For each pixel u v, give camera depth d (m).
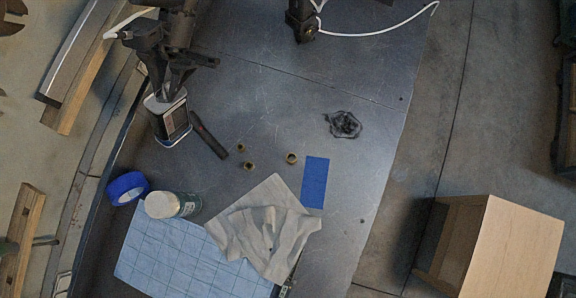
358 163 0.820
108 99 0.678
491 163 1.716
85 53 0.491
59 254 0.597
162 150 0.829
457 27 1.914
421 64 1.851
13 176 0.433
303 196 0.801
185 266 0.761
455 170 1.709
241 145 0.816
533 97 1.809
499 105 1.795
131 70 0.694
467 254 1.303
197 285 0.750
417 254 1.610
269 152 0.827
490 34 1.908
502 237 1.094
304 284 0.753
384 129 0.839
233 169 0.817
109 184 0.694
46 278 0.583
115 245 0.771
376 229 1.644
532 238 1.088
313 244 0.776
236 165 0.820
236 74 0.875
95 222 0.710
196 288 0.748
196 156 0.825
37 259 0.532
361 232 0.781
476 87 1.820
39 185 0.507
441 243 1.388
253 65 0.880
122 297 0.738
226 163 0.821
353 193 0.803
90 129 0.627
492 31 1.913
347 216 0.790
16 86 0.393
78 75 0.486
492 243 1.090
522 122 1.771
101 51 0.495
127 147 0.772
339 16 0.915
